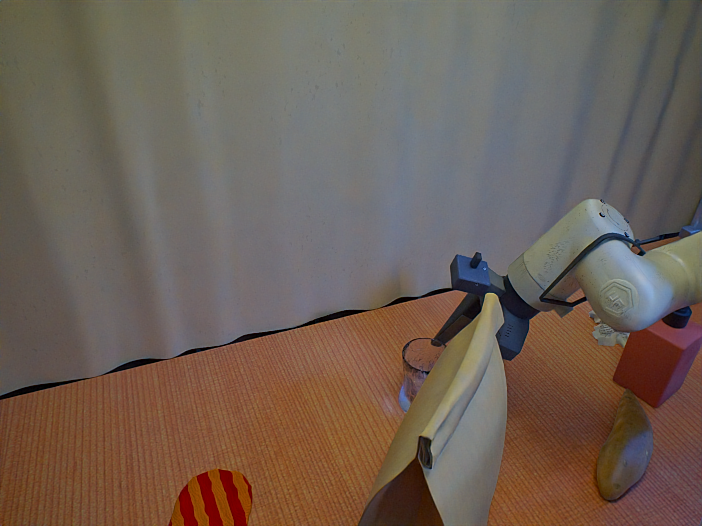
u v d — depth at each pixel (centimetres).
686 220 130.2
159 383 87.1
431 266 105.4
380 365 91.6
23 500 69.8
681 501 71.9
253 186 82.4
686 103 108.9
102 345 86.1
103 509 69.1
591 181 110.2
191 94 71.5
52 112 67.1
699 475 75.3
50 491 71.0
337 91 80.2
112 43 65.1
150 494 71.0
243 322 95.6
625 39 95.2
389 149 87.2
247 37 71.0
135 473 73.5
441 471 45.2
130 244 79.4
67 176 71.6
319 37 74.7
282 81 75.3
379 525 50.5
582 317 103.6
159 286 84.1
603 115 102.6
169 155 75.0
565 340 98.0
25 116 65.6
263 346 94.8
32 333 81.0
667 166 116.6
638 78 100.0
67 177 71.6
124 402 83.6
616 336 96.8
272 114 77.2
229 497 69.9
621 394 87.5
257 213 85.0
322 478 73.5
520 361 93.2
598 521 69.3
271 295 94.1
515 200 104.7
